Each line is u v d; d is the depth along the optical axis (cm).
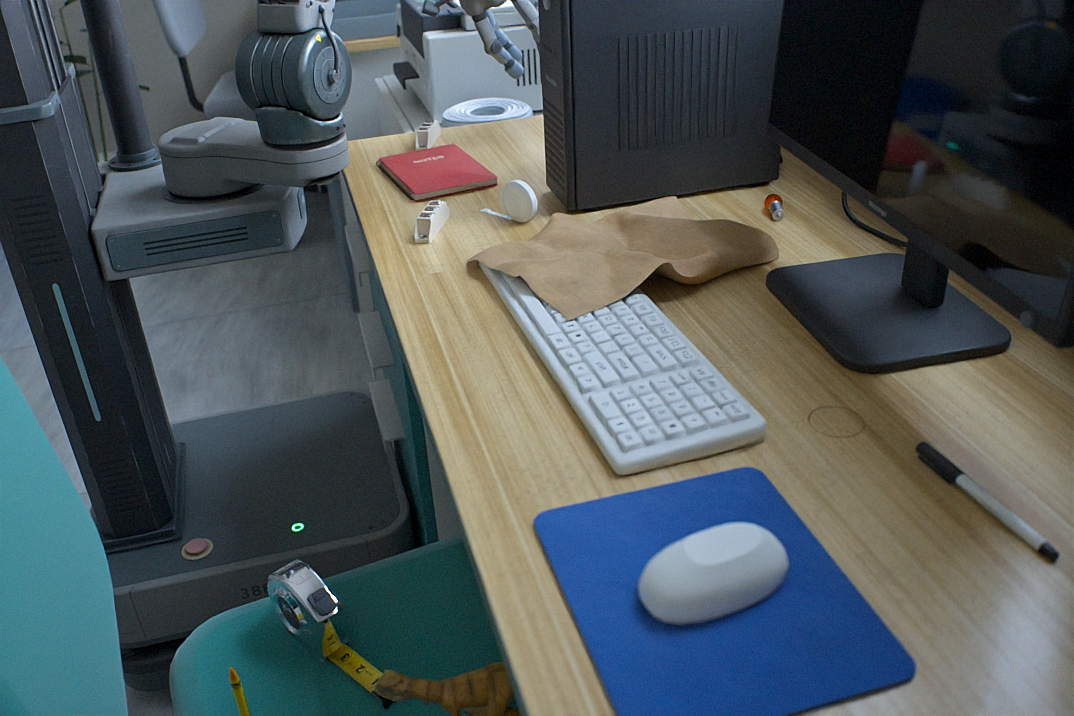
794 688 58.8
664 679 60.0
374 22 226.1
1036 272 72.5
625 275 103.1
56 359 131.6
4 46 113.0
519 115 175.0
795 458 79.3
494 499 76.9
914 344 91.6
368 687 95.3
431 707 94.0
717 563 63.6
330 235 316.5
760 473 77.2
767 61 123.2
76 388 134.4
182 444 170.9
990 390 86.3
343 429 173.7
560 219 117.3
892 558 68.6
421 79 194.5
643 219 118.0
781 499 74.3
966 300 98.6
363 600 107.2
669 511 73.8
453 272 113.5
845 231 117.8
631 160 124.8
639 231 117.2
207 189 131.9
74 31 334.4
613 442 80.3
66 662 65.7
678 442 79.4
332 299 275.9
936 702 57.6
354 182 141.9
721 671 60.2
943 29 80.9
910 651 61.2
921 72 84.6
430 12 151.0
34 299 126.9
